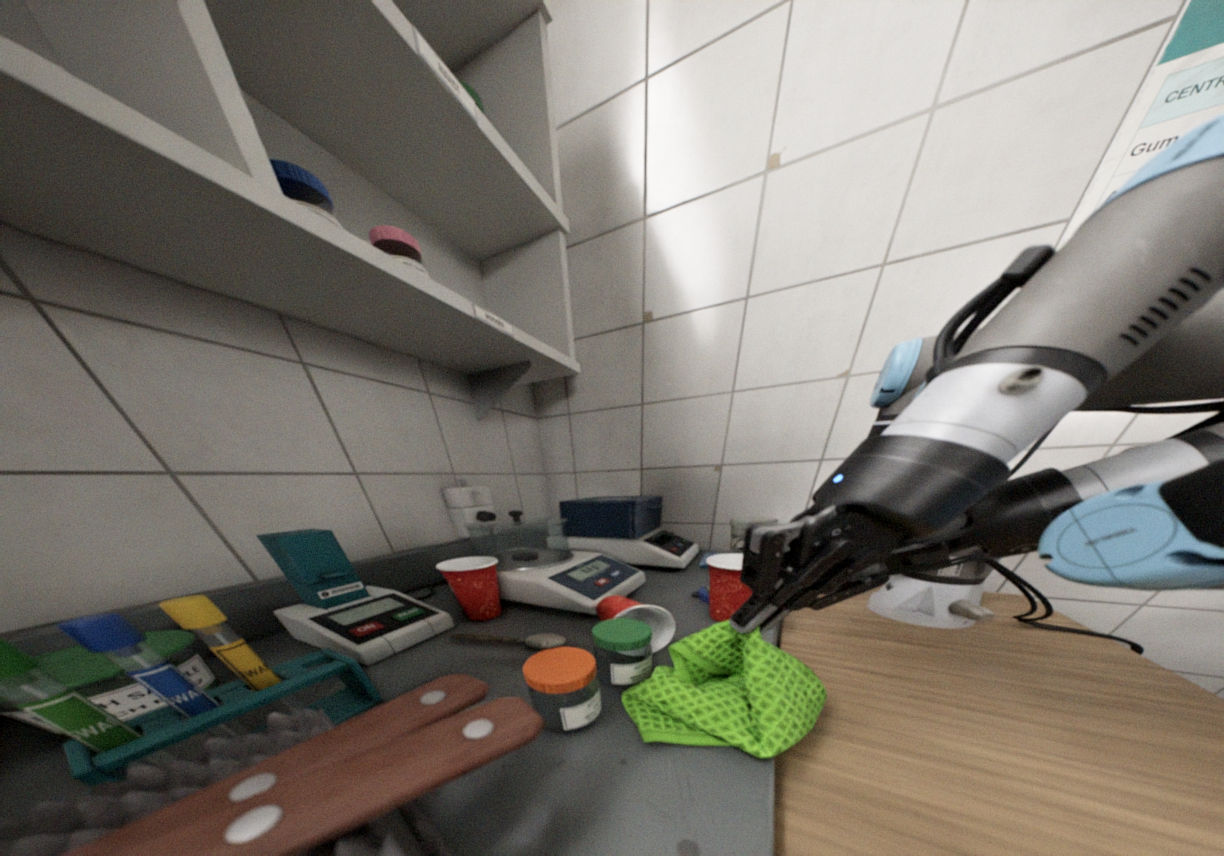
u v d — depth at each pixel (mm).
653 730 238
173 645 287
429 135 388
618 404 760
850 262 511
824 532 191
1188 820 200
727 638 266
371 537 556
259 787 113
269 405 413
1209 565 123
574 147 561
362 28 296
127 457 331
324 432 468
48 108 183
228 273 325
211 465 381
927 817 208
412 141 394
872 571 232
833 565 212
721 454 732
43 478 295
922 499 162
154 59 231
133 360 322
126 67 242
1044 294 134
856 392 590
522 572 482
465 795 203
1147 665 353
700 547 876
